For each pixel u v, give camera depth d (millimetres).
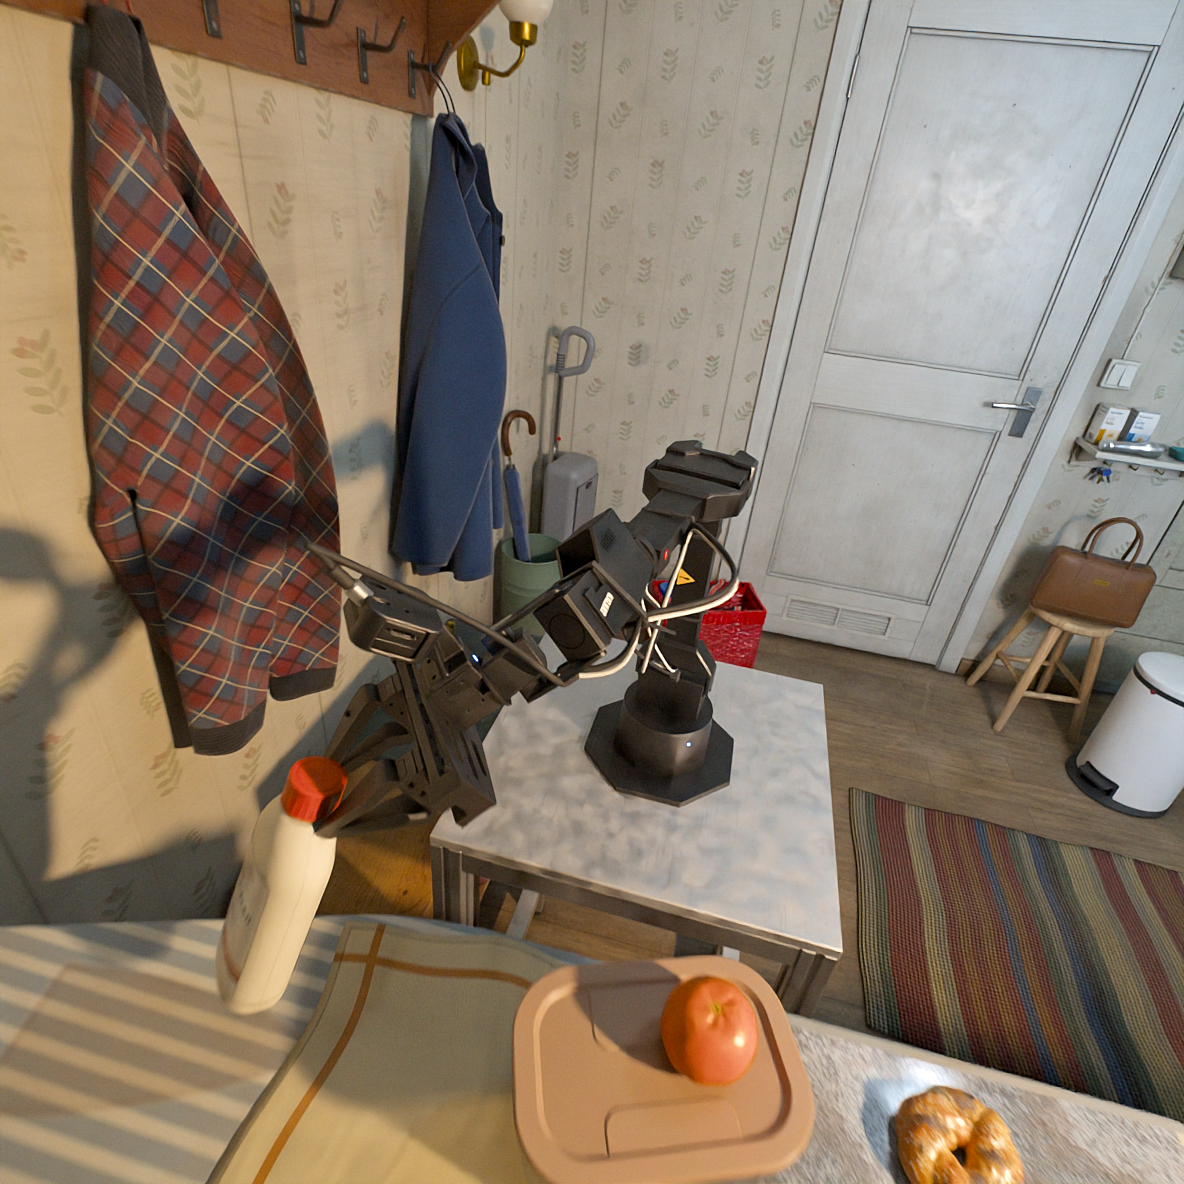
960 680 2561
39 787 727
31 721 703
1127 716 1999
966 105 1808
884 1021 1431
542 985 487
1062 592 2119
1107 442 1987
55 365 655
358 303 1141
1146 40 1667
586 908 1597
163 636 830
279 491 842
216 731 867
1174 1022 1496
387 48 979
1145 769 1982
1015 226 1911
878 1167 504
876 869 1765
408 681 463
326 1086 514
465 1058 540
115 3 626
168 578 763
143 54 615
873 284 2054
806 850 832
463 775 388
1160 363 1981
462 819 401
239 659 878
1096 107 1754
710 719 900
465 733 444
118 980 565
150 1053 522
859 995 1483
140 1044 526
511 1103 517
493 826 816
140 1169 463
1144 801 2021
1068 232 1892
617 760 919
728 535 2523
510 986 592
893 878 1747
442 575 1759
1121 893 1779
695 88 1905
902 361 2131
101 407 675
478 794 395
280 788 1196
